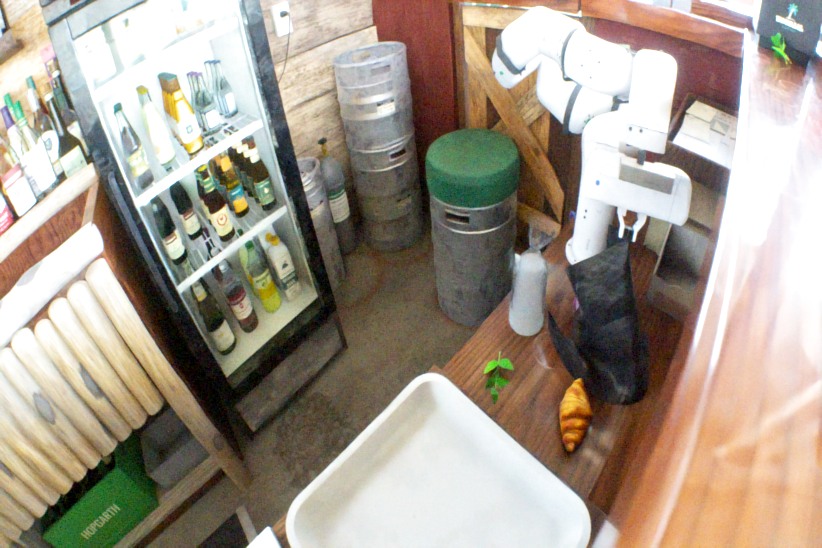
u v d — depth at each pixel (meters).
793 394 0.106
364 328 1.723
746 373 0.119
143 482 1.042
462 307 1.597
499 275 1.511
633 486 0.113
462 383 0.696
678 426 0.106
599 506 0.500
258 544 0.391
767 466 0.092
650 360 0.657
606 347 0.634
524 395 0.659
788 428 0.098
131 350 0.793
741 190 0.193
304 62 1.657
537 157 1.474
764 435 0.100
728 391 0.117
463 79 1.586
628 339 0.594
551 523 0.386
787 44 0.518
